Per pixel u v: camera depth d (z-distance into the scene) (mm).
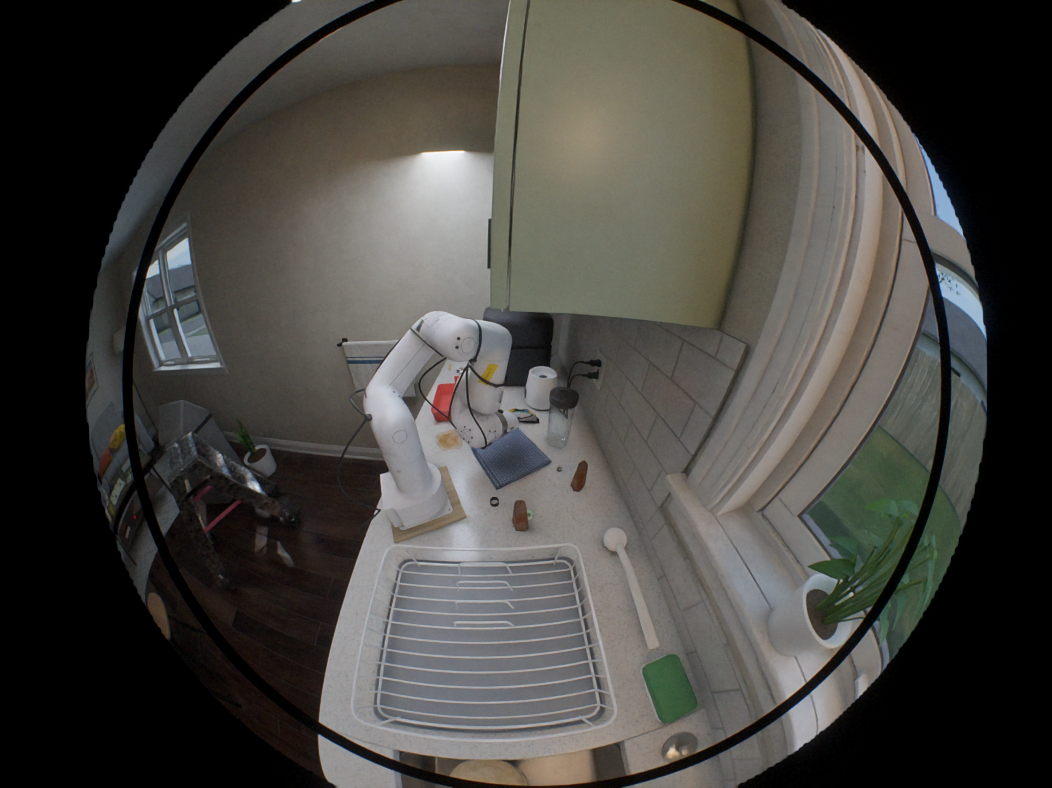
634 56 122
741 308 256
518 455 672
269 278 916
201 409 833
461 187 907
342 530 1103
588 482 612
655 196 207
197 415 790
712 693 154
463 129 766
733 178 193
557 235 223
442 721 152
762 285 220
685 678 194
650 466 459
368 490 1396
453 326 388
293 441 1504
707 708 142
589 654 254
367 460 1625
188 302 818
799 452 213
